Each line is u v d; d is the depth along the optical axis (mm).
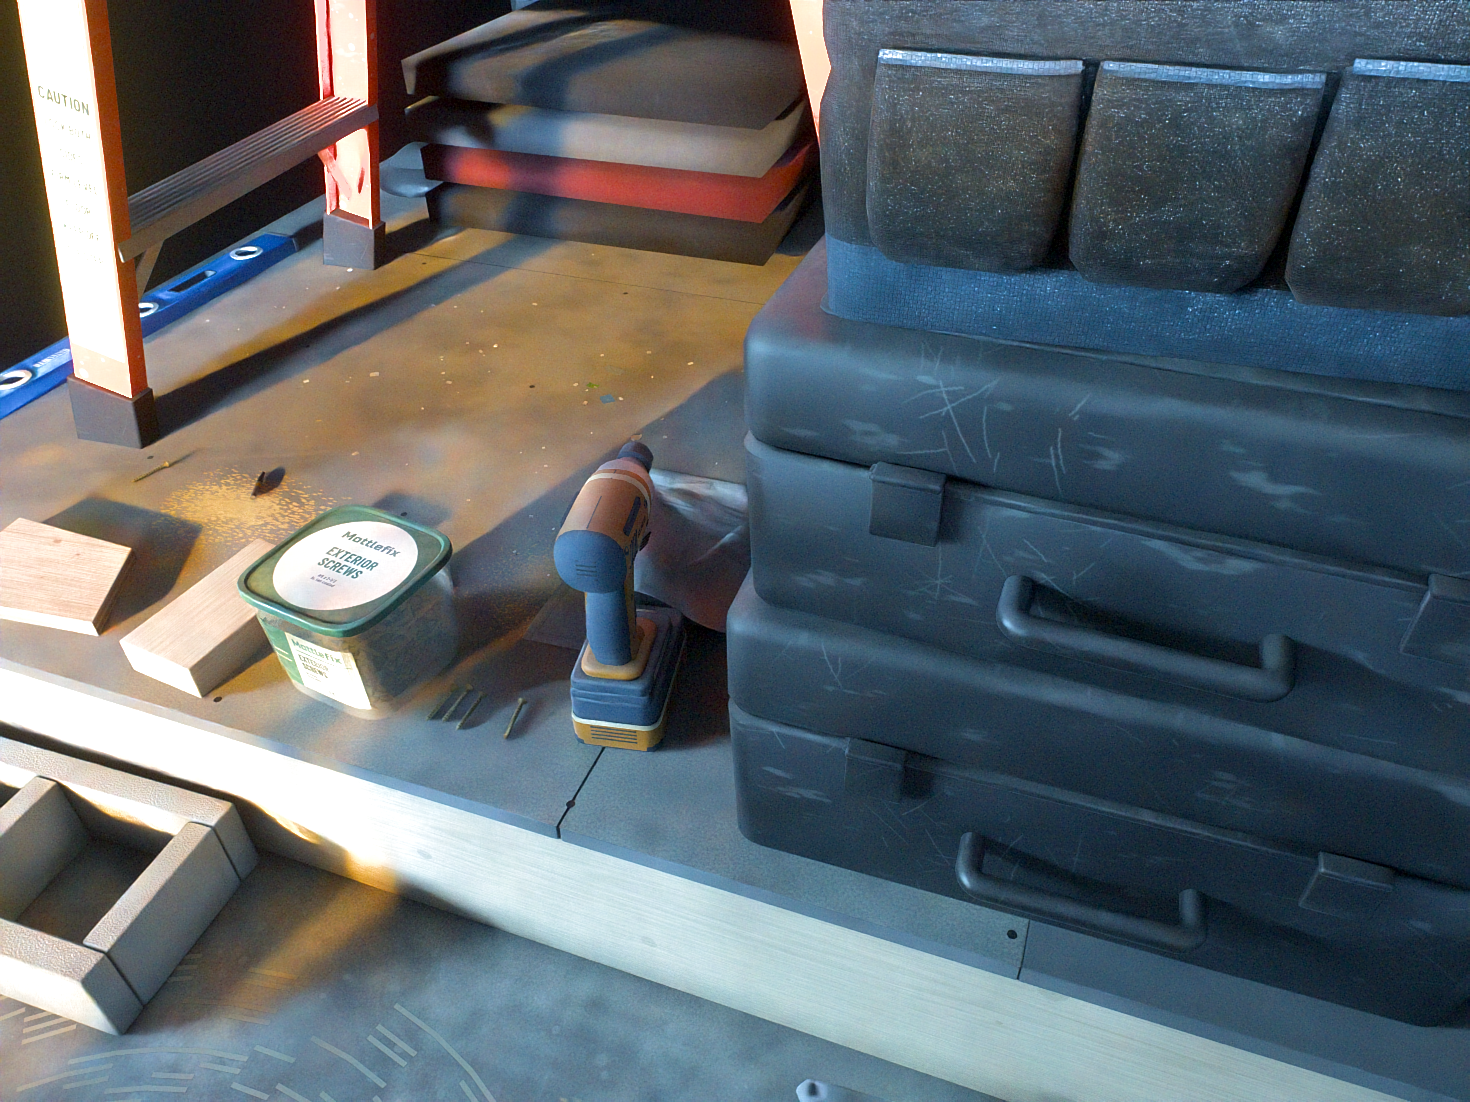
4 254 1435
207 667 969
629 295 1625
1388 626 537
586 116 1652
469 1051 916
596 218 1704
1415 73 420
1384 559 516
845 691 693
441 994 957
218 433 1330
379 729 940
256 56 1771
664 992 956
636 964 955
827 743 731
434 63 1646
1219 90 447
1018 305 544
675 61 1637
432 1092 889
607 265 1712
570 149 1644
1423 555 507
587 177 1674
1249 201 465
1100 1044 783
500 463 1269
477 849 928
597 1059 909
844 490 614
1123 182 473
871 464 599
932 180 496
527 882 933
